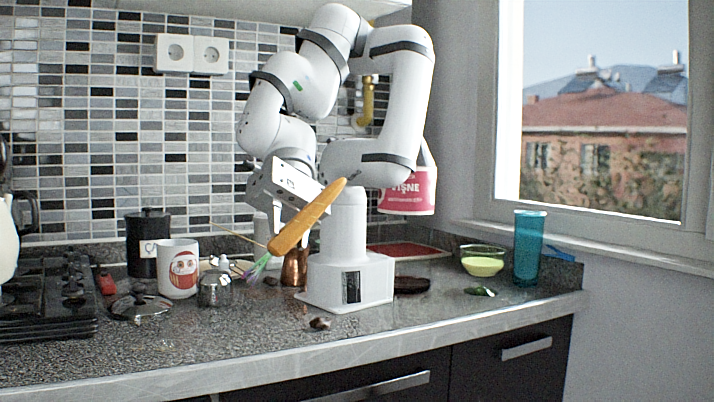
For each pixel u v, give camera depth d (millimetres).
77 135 1080
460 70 1317
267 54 1280
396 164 804
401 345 774
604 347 980
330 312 862
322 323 767
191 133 1211
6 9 964
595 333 999
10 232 671
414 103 810
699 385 801
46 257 1004
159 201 1192
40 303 674
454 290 1011
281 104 763
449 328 819
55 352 630
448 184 1384
